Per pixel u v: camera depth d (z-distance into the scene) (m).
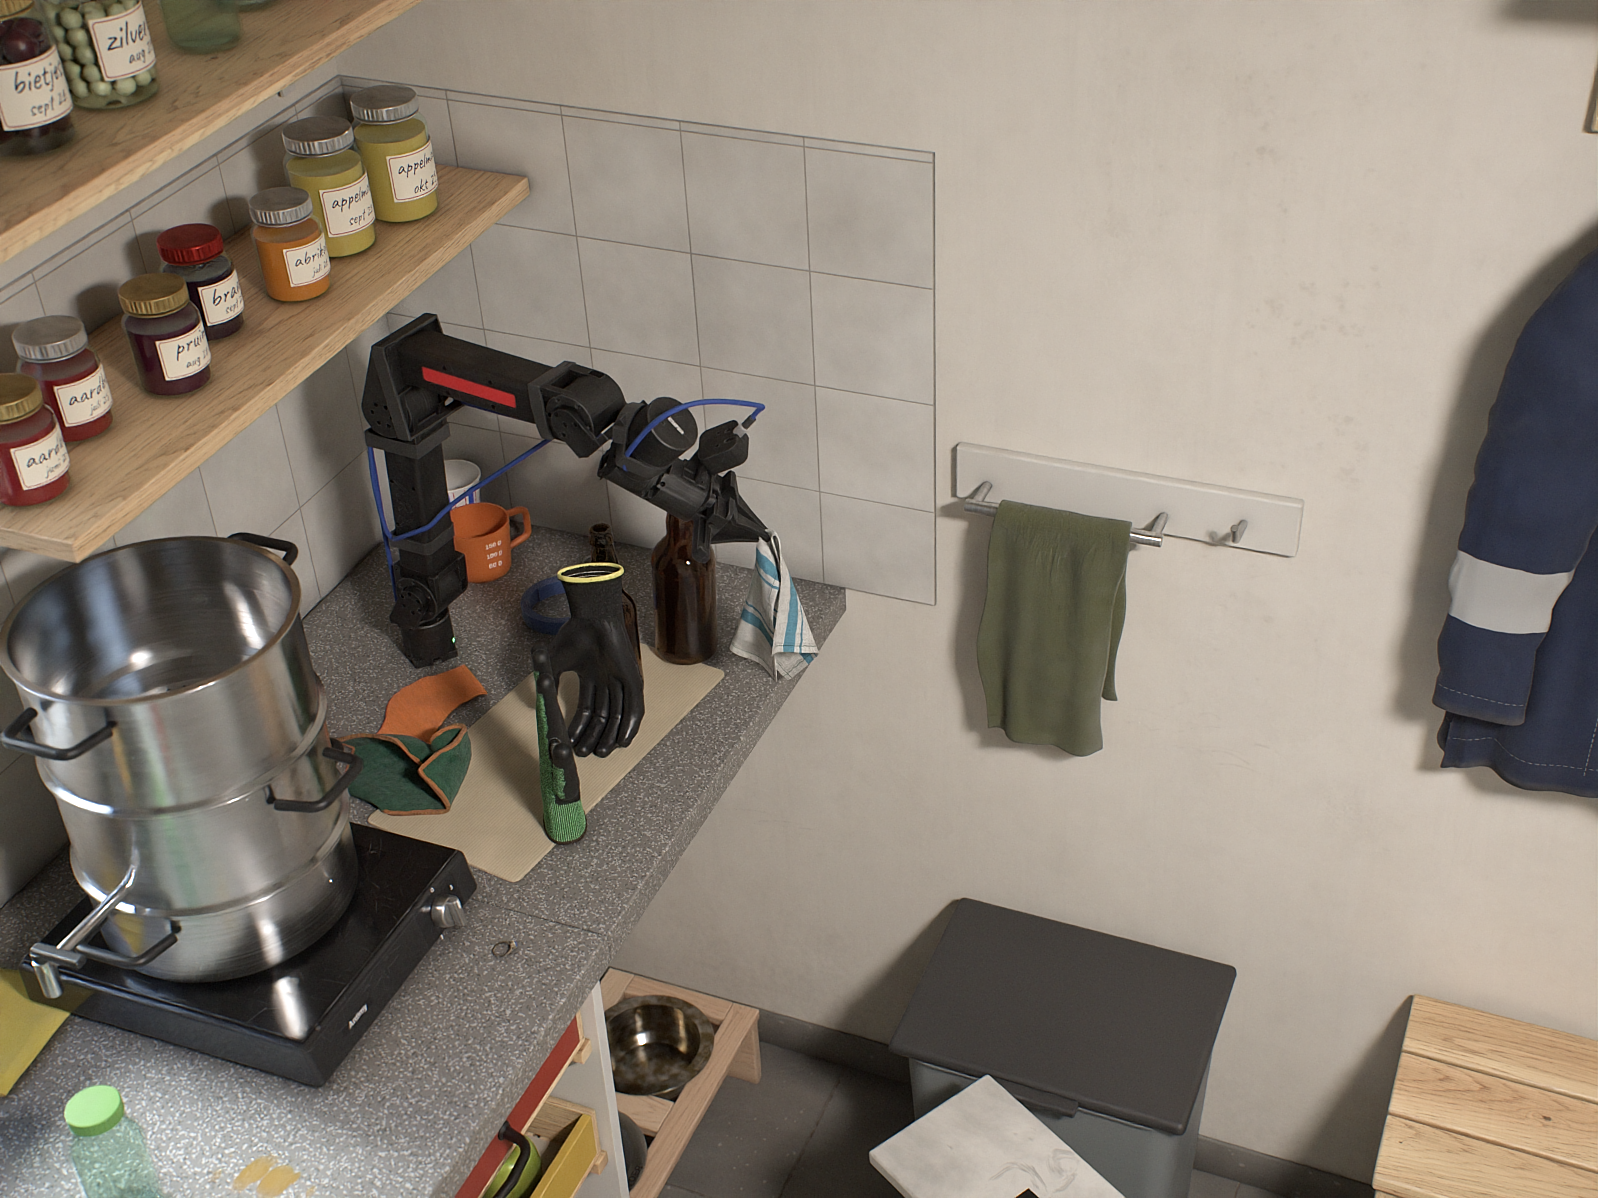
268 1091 1.942
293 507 2.503
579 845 2.200
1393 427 2.161
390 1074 1.951
